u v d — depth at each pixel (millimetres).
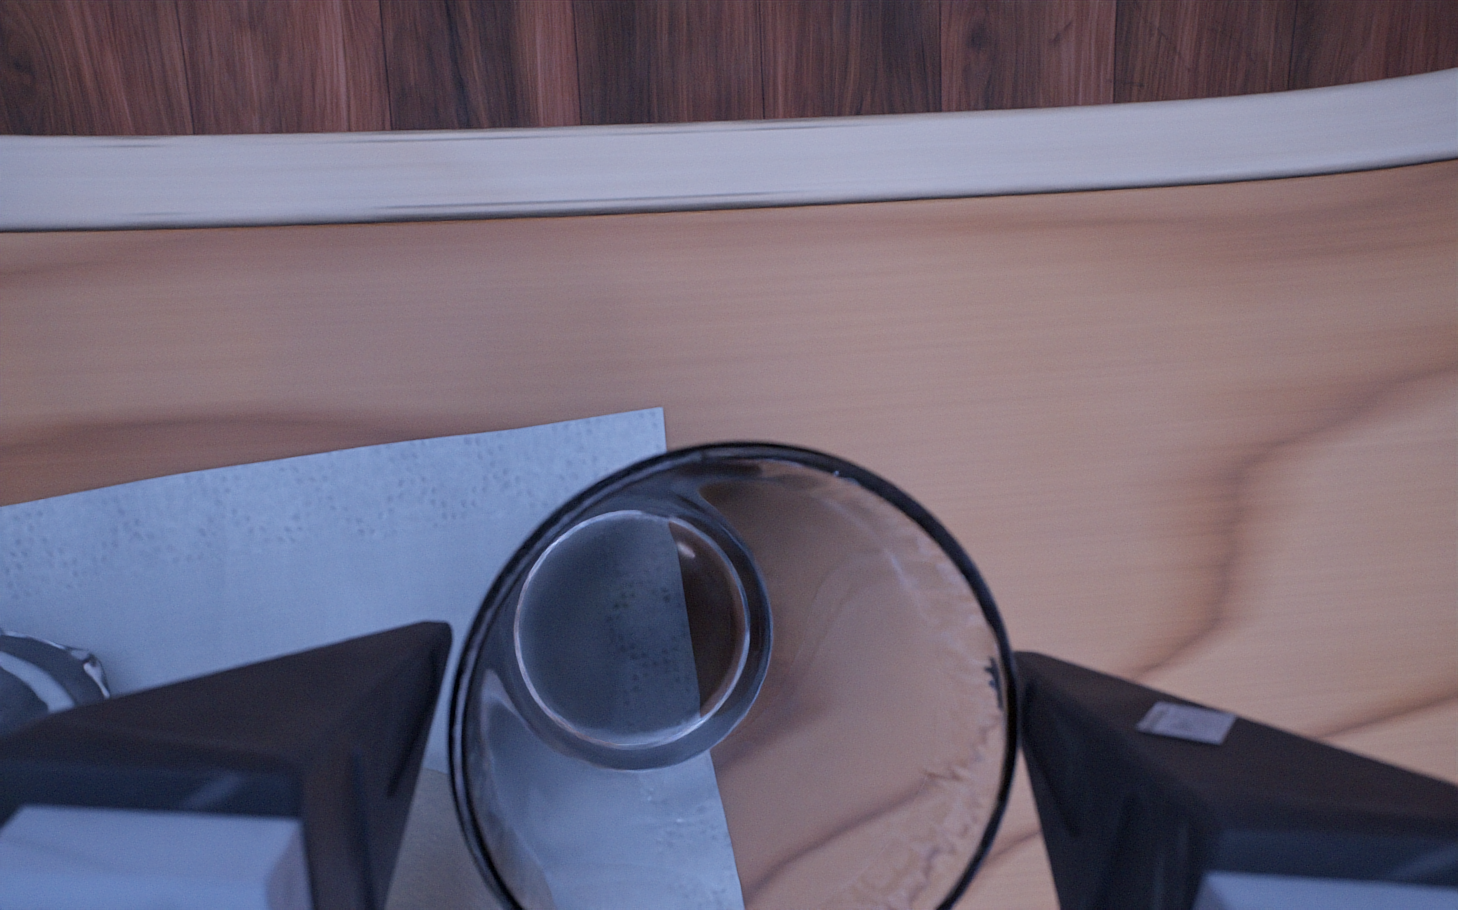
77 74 1117
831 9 1193
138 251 233
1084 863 117
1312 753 108
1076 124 253
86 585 240
